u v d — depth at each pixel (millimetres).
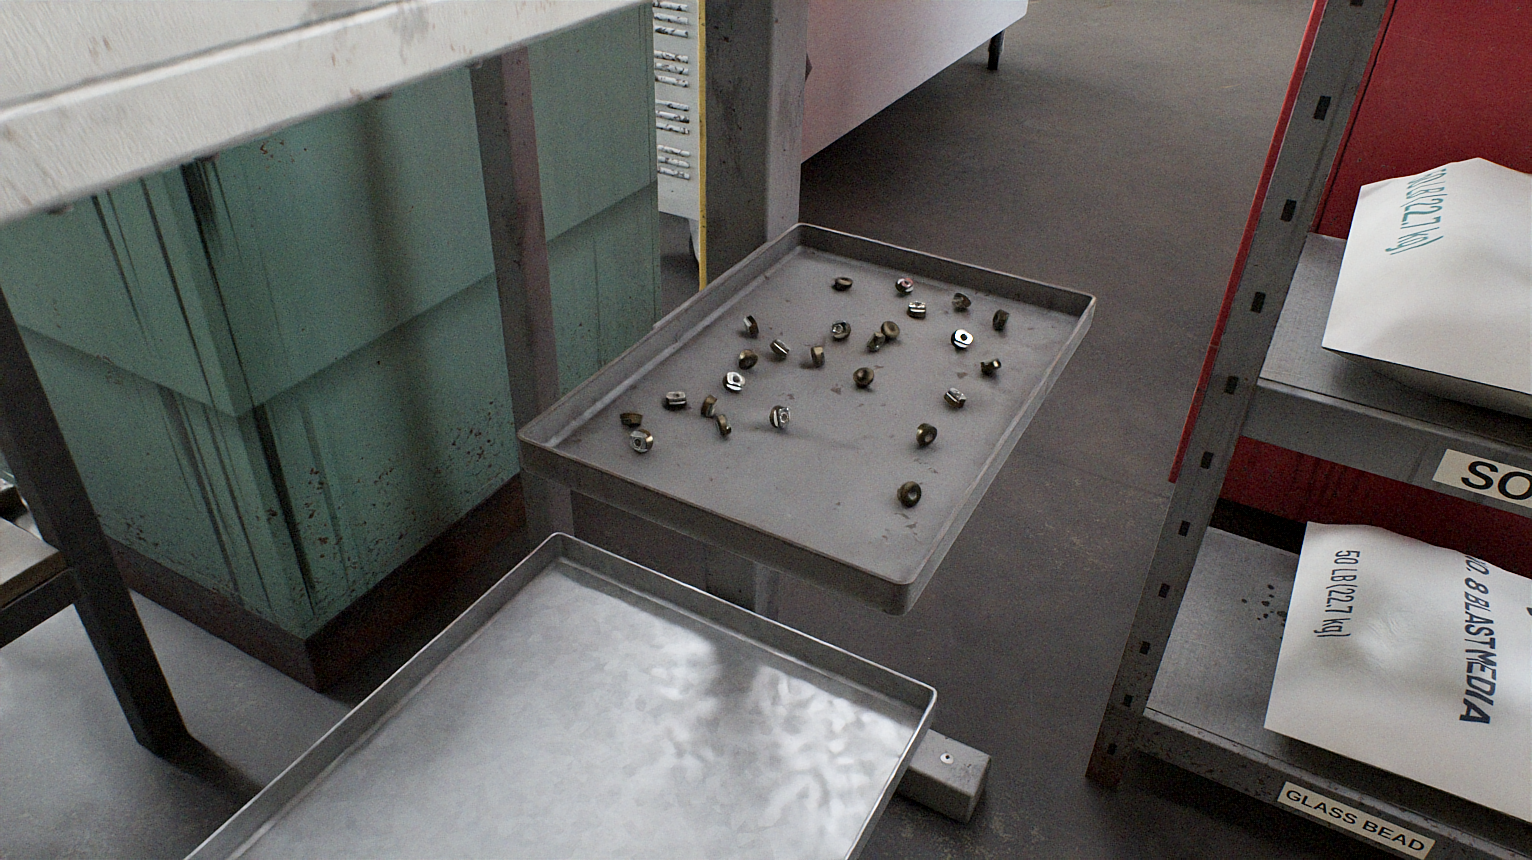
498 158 992
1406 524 1347
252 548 1137
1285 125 1193
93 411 1165
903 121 2959
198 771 1147
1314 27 1134
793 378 694
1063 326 761
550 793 956
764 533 534
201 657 1280
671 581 1137
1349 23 710
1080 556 1472
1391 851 1022
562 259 1393
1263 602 1231
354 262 1086
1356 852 1102
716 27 803
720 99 832
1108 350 1942
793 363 710
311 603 1178
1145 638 1038
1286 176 774
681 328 726
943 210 2453
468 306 1259
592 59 1324
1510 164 1107
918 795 1129
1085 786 1160
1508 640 1028
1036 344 739
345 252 1071
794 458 622
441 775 969
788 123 848
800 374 699
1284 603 1231
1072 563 1460
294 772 934
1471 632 1046
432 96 1111
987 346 735
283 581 1139
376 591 1266
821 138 2299
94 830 1085
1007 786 1158
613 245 1487
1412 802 1011
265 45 272
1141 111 3084
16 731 1184
